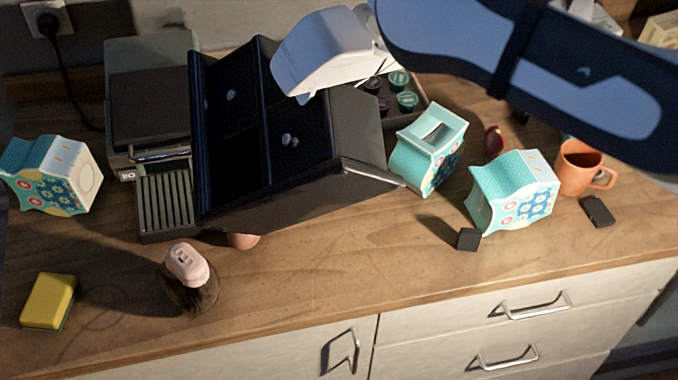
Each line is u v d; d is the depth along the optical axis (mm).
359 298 1135
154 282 1146
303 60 612
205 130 830
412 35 462
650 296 1408
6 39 1289
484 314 1296
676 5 1614
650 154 379
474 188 1218
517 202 1157
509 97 430
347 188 716
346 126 715
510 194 1138
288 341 1195
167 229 1165
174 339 1083
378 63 699
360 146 725
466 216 1246
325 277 1159
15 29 1277
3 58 1320
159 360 1136
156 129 1015
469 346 1402
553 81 406
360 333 1237
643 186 1301
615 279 1304
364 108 751
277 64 633
